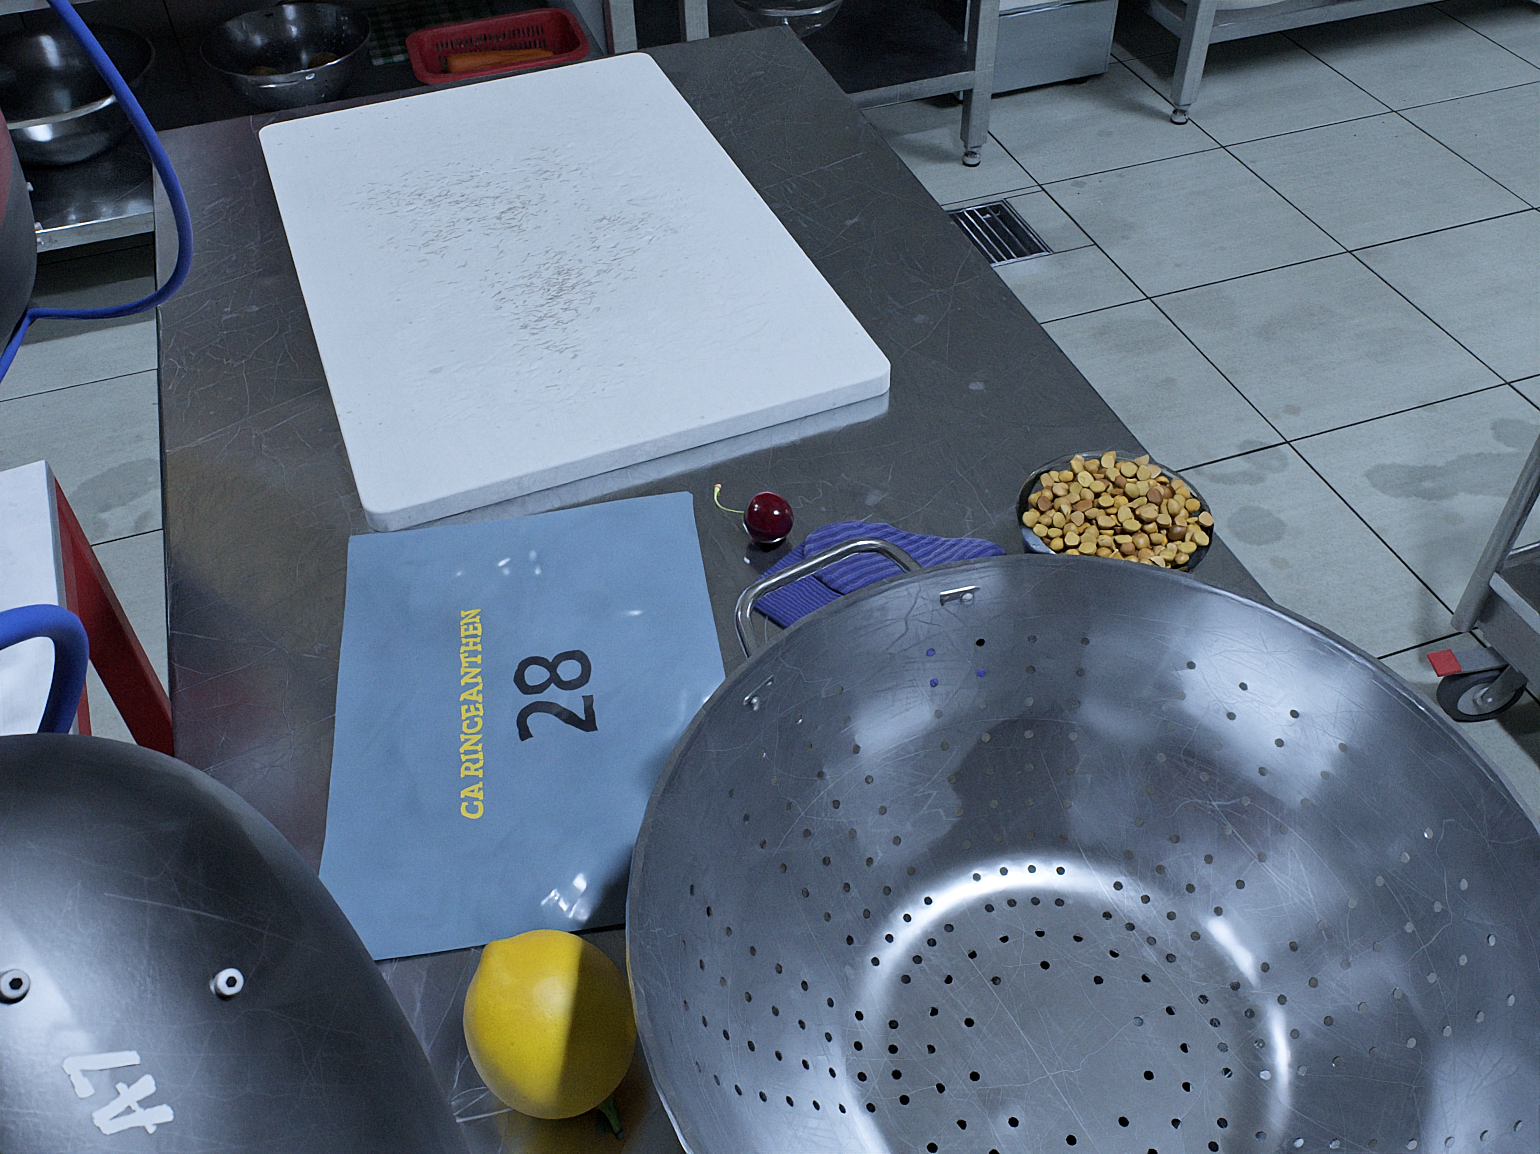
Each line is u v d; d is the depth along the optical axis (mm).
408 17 2663
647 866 424
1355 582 1835
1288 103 2807
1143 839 529
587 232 883
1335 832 491
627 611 657
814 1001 484
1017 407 771
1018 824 538
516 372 778
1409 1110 431
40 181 2233
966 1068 481
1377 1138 432
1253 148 2677
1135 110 2797
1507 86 2842
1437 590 1822
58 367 2235
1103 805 534
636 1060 502
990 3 2420
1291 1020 481
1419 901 462
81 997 159
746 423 753
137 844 175
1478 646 1751
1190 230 2468
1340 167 2618
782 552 691
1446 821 456
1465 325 2246
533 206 908
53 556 956
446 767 595
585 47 2327
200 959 170
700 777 462
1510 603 1512
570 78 1042
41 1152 150
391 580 677
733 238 875
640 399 758
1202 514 633
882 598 507
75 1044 156
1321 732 493
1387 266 2374
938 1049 486
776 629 653
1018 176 2616
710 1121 387
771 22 2522
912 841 528
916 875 528
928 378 791
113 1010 160
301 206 914
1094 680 531
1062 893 529
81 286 2405
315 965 184
